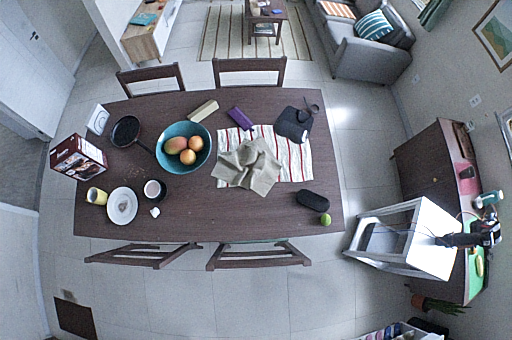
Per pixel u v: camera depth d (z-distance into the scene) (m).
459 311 0.983
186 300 1.466
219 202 0.955
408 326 1.277
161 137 0.939
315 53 2.259
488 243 0.519
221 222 0.931
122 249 1.008
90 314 1.293
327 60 2.241
